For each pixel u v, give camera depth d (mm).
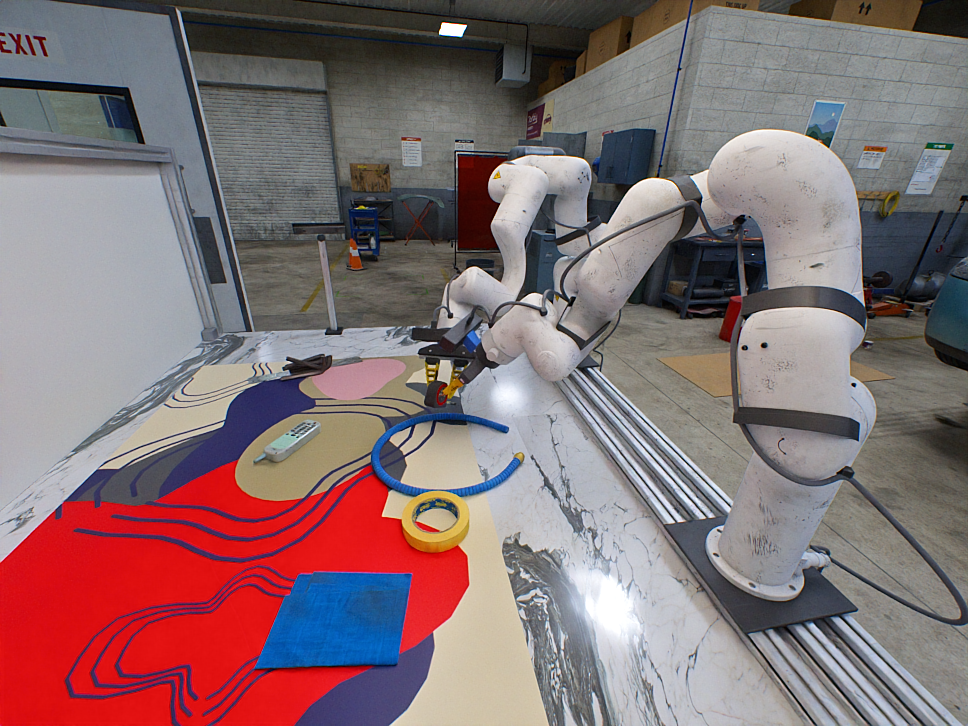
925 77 4733
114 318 997
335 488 771
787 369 404
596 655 513
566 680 486
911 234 5675
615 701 468
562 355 640
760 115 4539
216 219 2102
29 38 1651
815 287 389
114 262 1008
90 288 927
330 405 1047
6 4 1597
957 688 1310
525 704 462
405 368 1262
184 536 660
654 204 508
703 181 565
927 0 6083
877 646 503
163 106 1859
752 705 468
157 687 467
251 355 1321
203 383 1136
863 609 1548
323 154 9066
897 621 1508
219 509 715
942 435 2674
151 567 607
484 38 7629
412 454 872
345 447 888
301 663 489
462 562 630
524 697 468
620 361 3636
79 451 851
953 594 395
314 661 491
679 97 4494
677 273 5194
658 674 495
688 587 603
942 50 4636
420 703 460
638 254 543
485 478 810
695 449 2455
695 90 4288
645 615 562
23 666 483
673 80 4572
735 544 572
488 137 9616
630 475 788
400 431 949
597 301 663
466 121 9382
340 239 9842
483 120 9443
